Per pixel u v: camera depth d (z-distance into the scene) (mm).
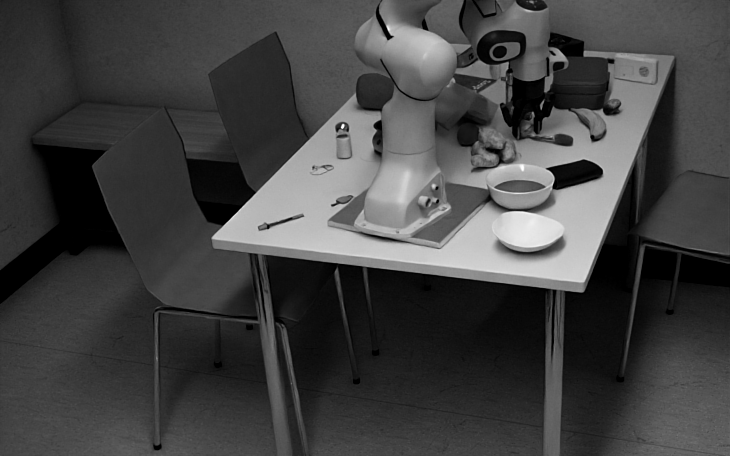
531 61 2527
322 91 3620
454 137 2762
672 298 3360
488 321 3420
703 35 3127
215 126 3672
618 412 2999
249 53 3222
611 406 3023
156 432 2948
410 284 3637
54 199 3897
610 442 2894
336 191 2541
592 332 3334
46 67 3756
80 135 3676
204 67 3719
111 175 2633
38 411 3161
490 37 2459
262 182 3233
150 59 3772
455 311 3480
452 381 3165
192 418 3089
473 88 3027
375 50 2228
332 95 3616
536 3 2462
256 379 3231
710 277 3509
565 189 2480
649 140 3343
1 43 3527
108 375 3294
